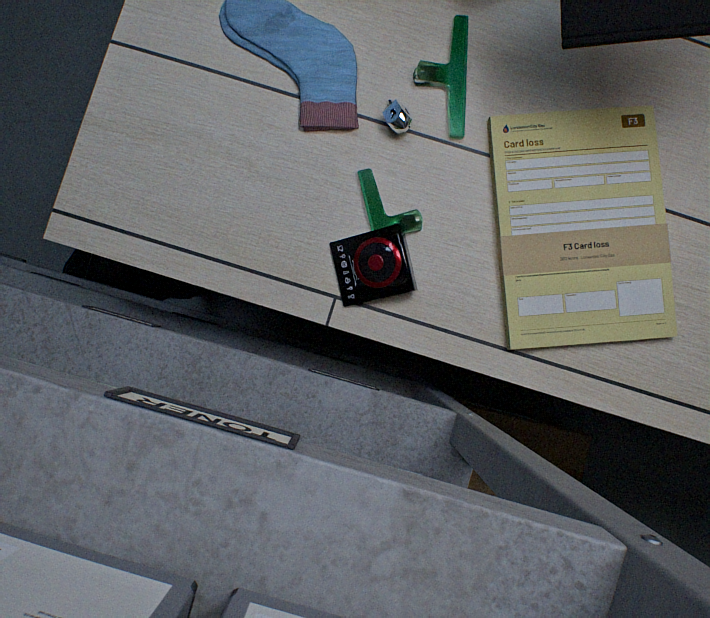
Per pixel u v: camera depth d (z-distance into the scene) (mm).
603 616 248
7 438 250
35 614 190
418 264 853
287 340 1495
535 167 837
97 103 859
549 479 363
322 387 664
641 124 840
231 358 665
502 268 835
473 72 862
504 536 249
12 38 1639
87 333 665
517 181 836
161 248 852
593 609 248
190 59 861
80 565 231
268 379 664
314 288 851
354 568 249
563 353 849
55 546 240
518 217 835
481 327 850
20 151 1629
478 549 249
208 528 249
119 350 665
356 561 249
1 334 665
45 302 666
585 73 862
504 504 266
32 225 1622
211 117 858
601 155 838
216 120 858
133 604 214
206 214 854
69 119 1632
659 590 218
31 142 1630
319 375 665
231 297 1618
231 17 846
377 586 248
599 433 1609
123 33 862
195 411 272
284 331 1615
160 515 249
